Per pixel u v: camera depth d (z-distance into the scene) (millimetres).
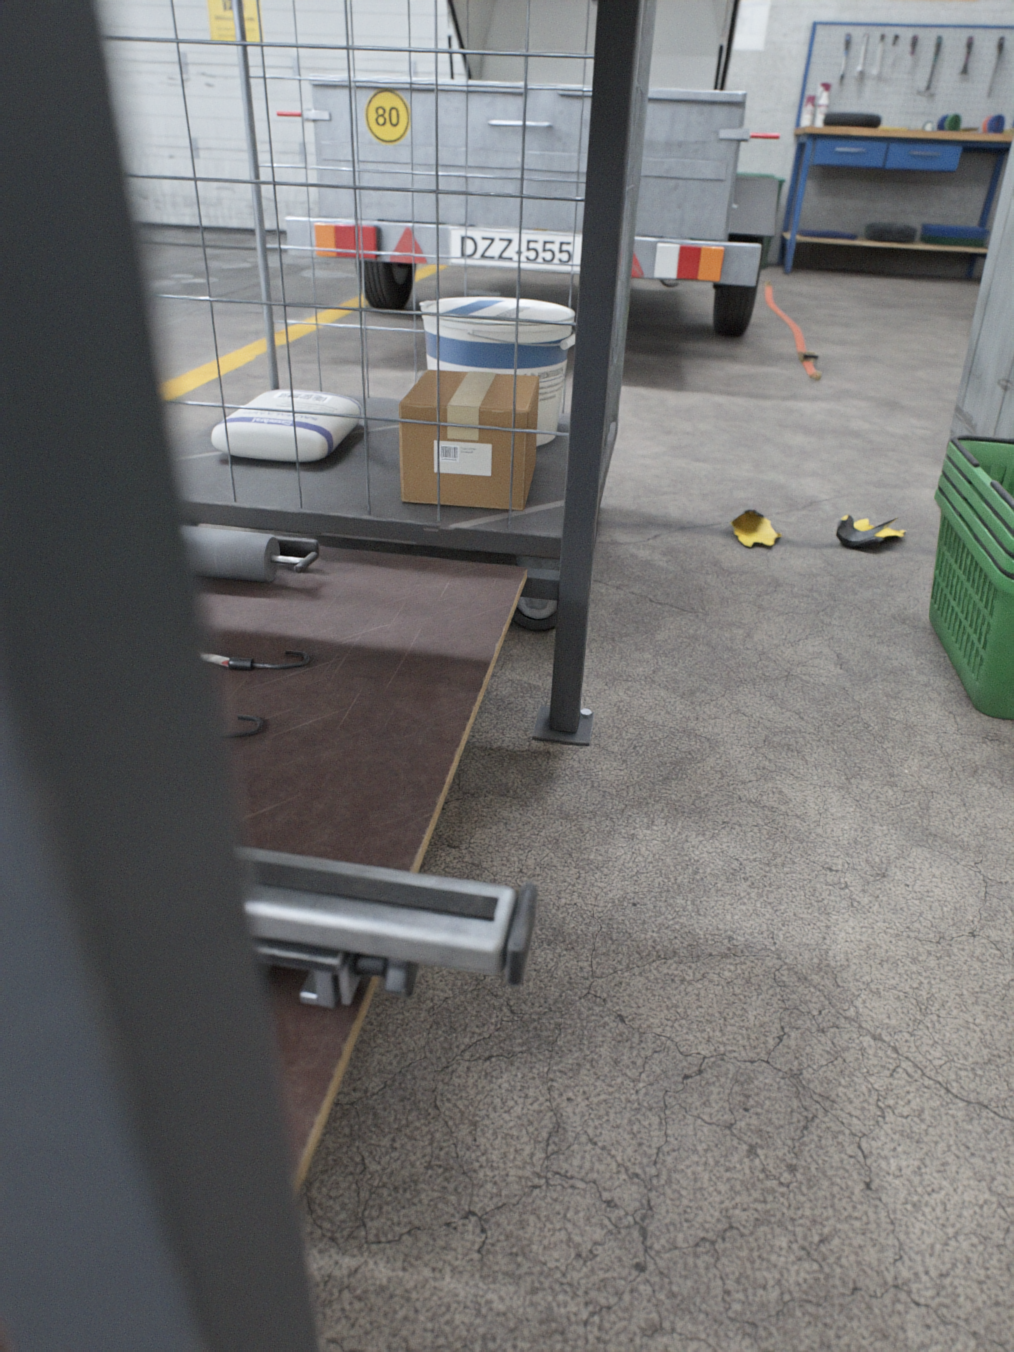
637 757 1199
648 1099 768
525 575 1107
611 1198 694
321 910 500
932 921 961
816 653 1470
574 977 878
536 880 992
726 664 1426
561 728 1232
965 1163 729
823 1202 697
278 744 777
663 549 1822
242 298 4356
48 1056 110
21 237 76
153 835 111
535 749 1206
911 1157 731
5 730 84
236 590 1032
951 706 1344
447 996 853
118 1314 144
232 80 6739
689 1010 849
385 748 778
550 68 4844
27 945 99
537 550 1354
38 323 80
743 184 3539
